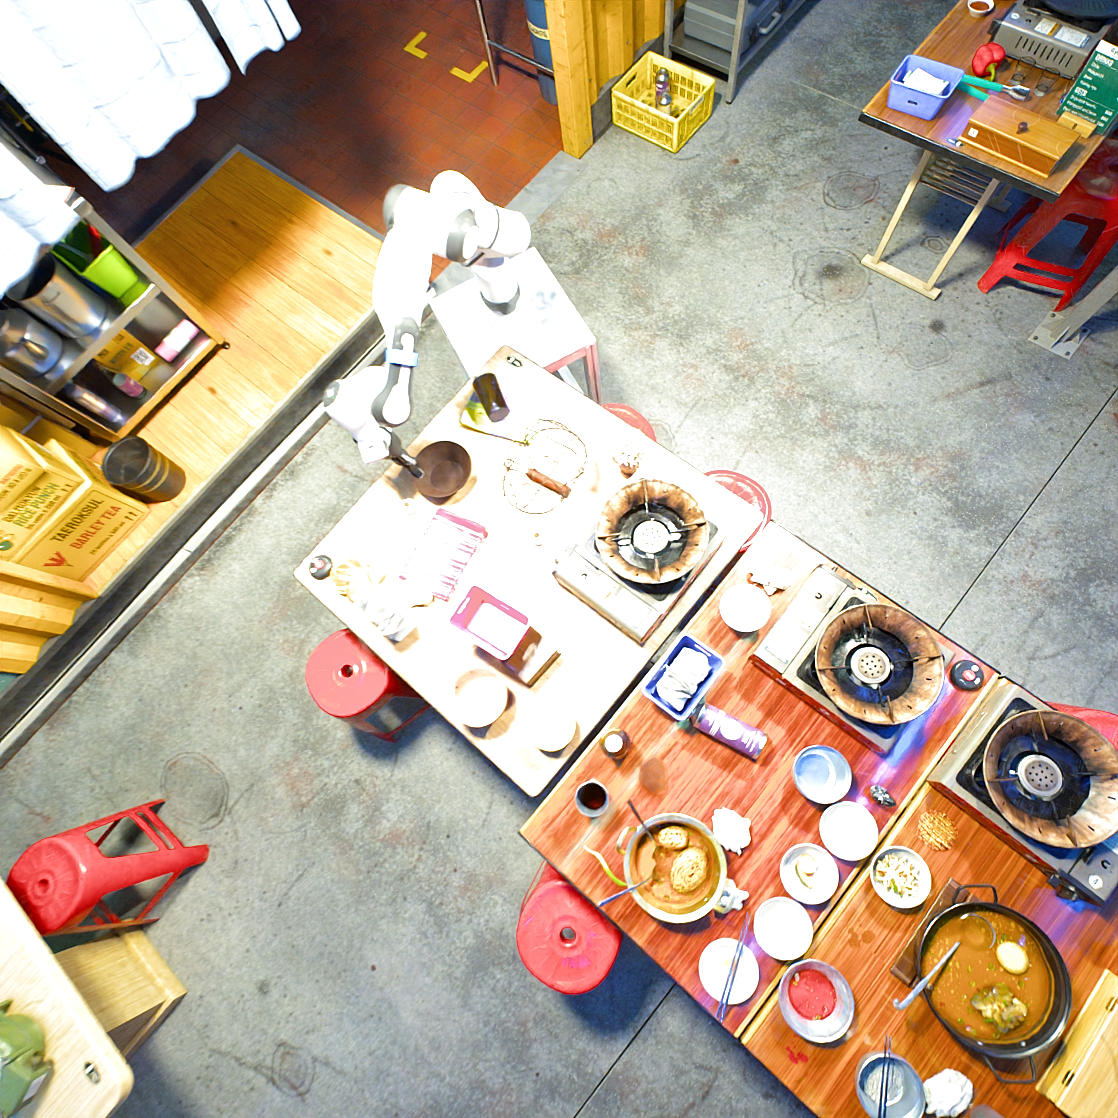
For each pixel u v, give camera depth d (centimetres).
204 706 243.3
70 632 234.1
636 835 132.7
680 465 159.8
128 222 325.1
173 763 238.7
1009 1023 115.0
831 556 223.1
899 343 241.7
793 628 137.5
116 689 251.0
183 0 156.2
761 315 254.1
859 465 230.7
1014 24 174.1
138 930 221.9
